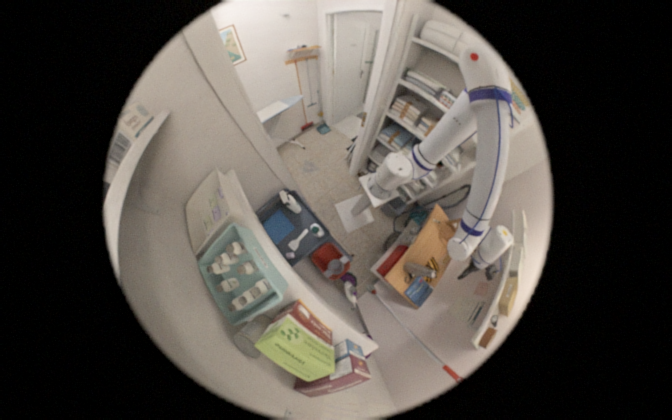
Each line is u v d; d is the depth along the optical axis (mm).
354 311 957
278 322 145
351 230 1569
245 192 528
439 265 594
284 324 131
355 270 1409
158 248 91
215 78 112
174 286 85
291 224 776
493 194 119
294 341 107
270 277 200
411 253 647
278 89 1123
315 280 969
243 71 633
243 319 149
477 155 147
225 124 240
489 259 155
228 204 238
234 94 186
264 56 616
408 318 489
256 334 133
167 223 153
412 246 662
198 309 104
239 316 175
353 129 2190
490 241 166
